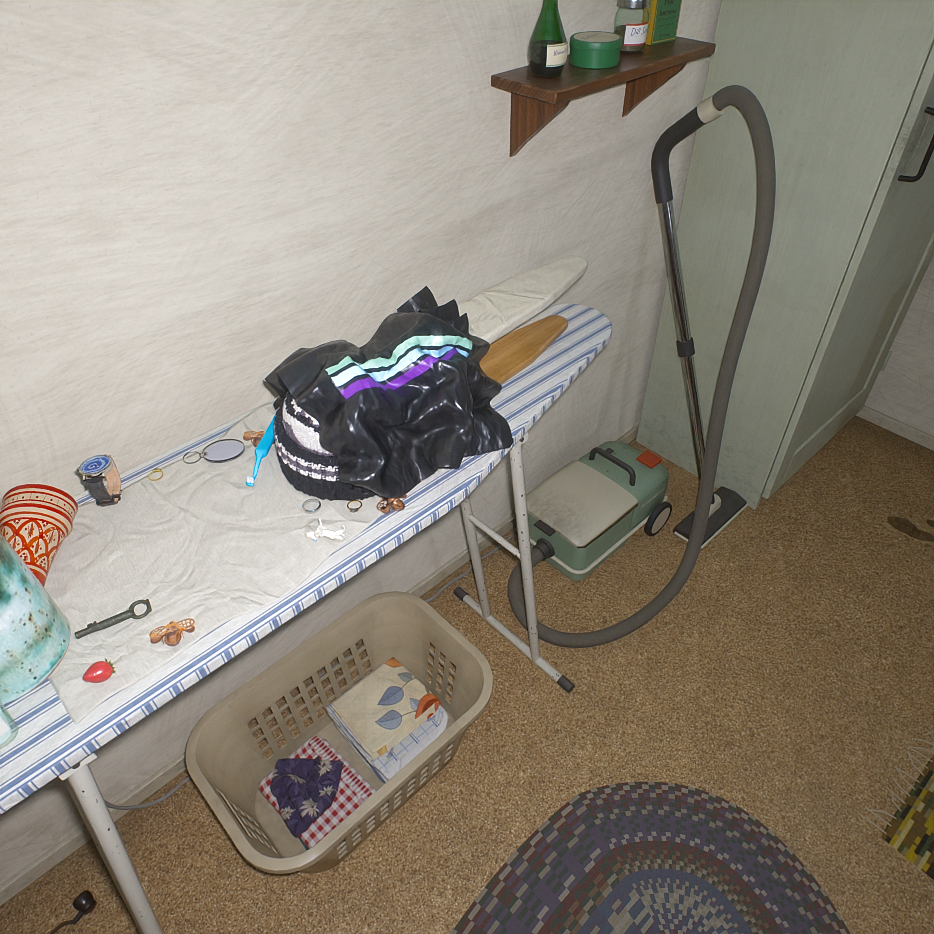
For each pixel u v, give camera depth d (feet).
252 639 2.572
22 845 4.336
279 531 2.911
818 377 5.808
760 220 4.844
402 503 3.000
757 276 5.032
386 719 4.788
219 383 3.679
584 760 5.059
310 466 2.926
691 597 6.106
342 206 3.668
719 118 5.294
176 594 2.674
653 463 6.331
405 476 2.977
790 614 5.966
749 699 5.396
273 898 4.429
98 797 2.546
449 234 4.298
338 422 2.771
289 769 4.751
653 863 4.539
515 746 5.140
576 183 4.899
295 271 3.664
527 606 4.987
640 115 5.021
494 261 4.706
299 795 4.492
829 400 6.576
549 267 3.821
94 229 2.894
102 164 2.797
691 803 4.818
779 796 4.861
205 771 4.297
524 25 3.910
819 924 4.285
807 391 5.846
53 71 2.540
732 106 5.181
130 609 2.595
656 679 5.529
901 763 5.022
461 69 3.763
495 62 3.897
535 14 3.925
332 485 2.943
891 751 5.087
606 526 5.907
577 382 6.276
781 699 5.394
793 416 6.057
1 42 2.400
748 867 4.520
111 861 2.785
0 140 2.532
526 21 3.906
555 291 3.639
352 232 3.793
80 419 3.252
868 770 4.987
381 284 4.116
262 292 3.589
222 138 3.071
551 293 3.619
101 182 2.826
